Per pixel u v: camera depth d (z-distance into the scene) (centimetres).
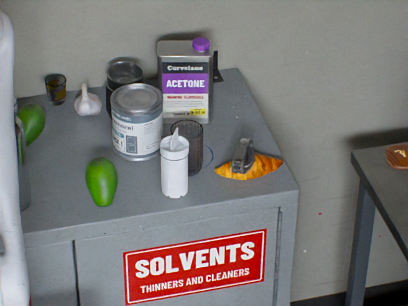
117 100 243.9
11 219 178.8
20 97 266.4
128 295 246.6
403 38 284.2
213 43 271.2
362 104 293.2
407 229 249.7
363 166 266.6
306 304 330.5
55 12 255.8
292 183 242.6
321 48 279.8
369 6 276.1
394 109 296.8
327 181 305.4
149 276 244.9
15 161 184.2
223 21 268.3
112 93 245.9
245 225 243.3
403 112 298.2
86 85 269.1
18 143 225.2
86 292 243.2
